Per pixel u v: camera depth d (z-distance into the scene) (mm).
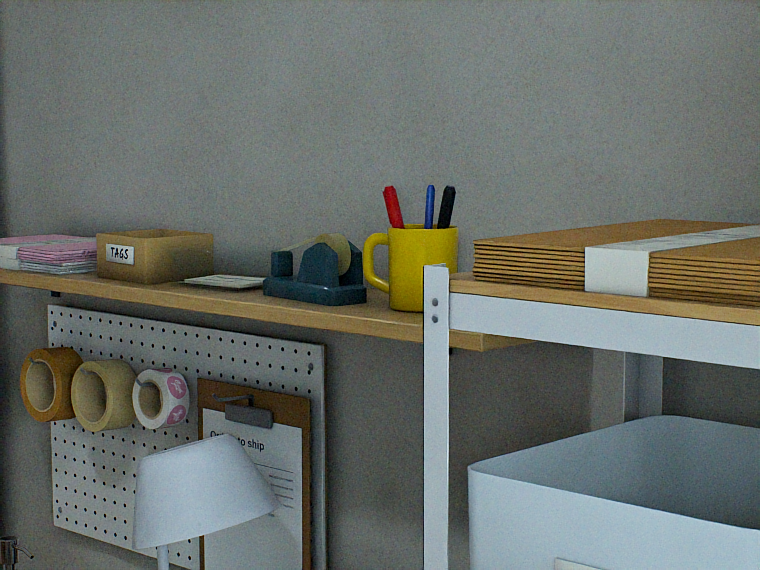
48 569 2530
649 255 1238
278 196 2069
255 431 2077
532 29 1752
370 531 2003
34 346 2501
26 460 2546
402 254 1730
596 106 1700
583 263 1280
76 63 2355
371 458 1990
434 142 1869
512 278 1331
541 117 1754
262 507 1927
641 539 1248
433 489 1402
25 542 2570
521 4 1759
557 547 1309
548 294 1295
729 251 1247
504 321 1331
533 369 1794
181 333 2205
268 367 2082
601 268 1266
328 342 2027
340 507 2038
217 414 2129
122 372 2243
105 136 2321
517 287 1318
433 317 1381
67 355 2335
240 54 2096
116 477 2343
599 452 1541
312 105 2008
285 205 2061
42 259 2137
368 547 2008
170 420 2152
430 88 1865
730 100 1585
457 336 1605
